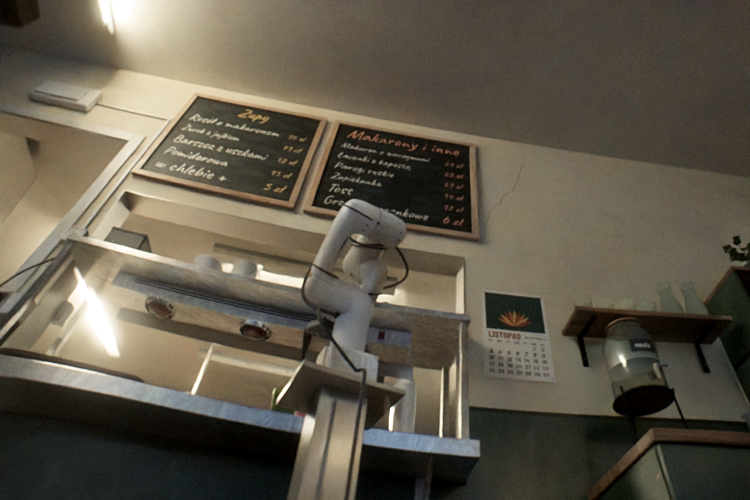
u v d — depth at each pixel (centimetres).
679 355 165.4
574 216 225.6
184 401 108.1
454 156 247.8
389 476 118.8
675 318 161.2
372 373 95.8
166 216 190.9
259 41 246.5
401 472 117.0
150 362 411.7
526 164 254.5
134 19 242.6
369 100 260.6
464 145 256.4
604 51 242.6
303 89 258.9
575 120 262.3
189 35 246.1
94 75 247.4
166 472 108.2
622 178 257.6
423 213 209.5
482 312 171.6
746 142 266.4
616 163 268.9
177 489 105.8
